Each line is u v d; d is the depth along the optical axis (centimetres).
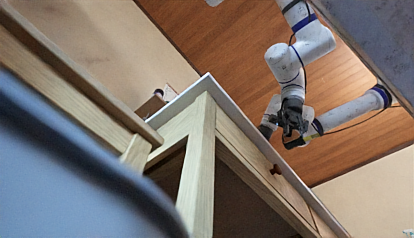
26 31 28.0
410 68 32.1
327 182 342.4
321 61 246.3
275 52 88.2
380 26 29.1
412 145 299.1
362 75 253.7
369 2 31.0
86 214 5.8
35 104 5.6
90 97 32.9
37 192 5.2
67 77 31.3
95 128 30.6
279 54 86.1
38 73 28.1
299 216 65.7
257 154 64.5
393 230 252.9
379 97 120.1
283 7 87.3
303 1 83.9
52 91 28.3
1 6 26.8
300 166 334.9
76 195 5.9
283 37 233.6
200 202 31.0
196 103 56.5
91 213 5.9
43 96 27.3
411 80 33.0
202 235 27.8
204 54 246.1
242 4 217.8
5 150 5.1
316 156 322.9
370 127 292.3
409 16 31.8
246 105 279.9
